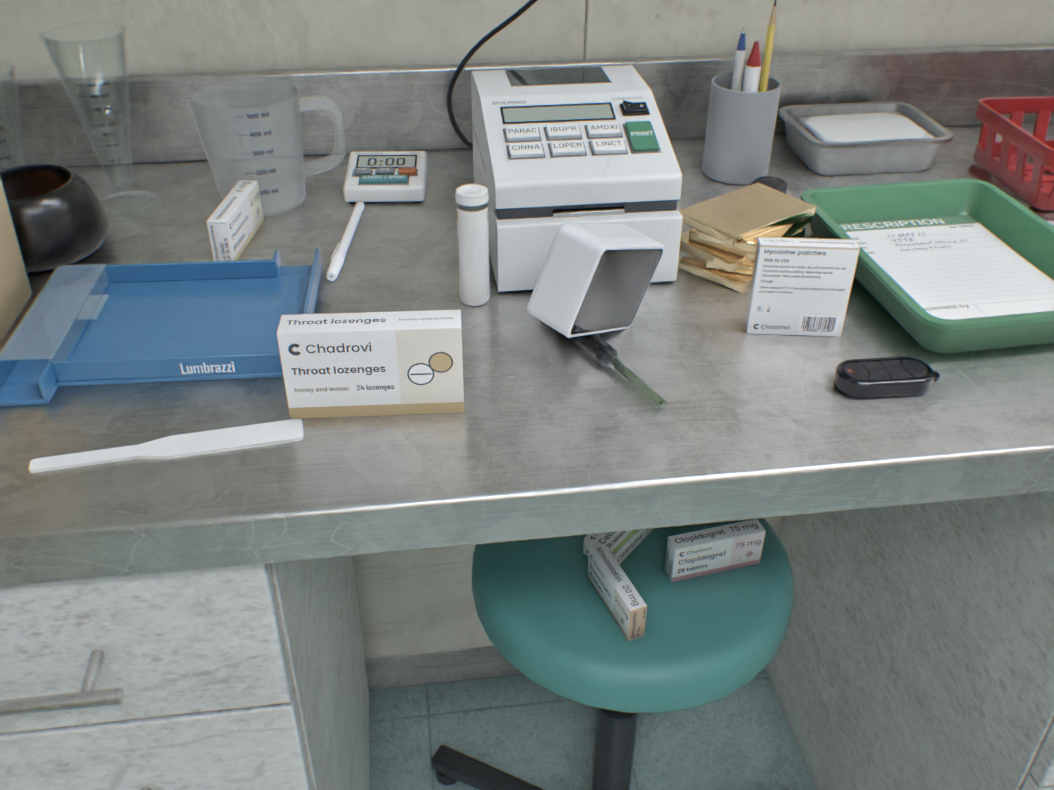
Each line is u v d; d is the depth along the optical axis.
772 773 1.462
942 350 0.735
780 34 1.078
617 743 1.199
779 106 1.107
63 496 0.602
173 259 0.863
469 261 0.773
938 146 1.016
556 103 0.843
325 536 0.603
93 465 0.626
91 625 0.632
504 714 1.546
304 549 0.606
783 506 0.642
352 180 0.959
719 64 1.070
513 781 1.397
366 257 0.868
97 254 0.871
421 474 0.621
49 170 0.875
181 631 0.646
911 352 0.742
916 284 0.817
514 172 0.781
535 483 0.614
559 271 0.691
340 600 1.145
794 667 1.482
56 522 0.582
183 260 0.862
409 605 1.490
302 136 1.052
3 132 1.008
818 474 0.630
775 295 0.743
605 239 0.688
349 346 0.639
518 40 1.044
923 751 1.109
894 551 1.143
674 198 0.797
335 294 0.812
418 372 0.654
